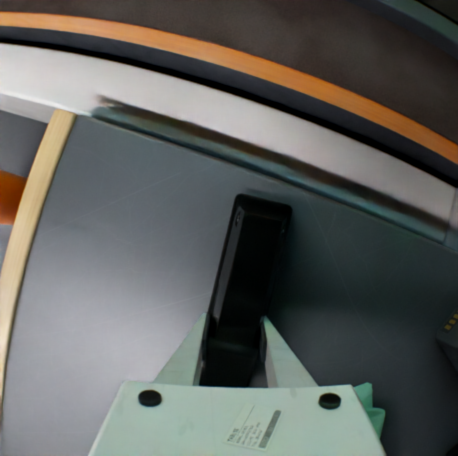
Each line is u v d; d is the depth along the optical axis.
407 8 0.191
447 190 0.270
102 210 0.232
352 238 0.227
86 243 0.232
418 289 0.225
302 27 0.210
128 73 0.281
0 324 0.232
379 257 0.226
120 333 0.229
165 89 0.280
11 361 0.231
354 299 0.226
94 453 0.063
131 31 0.225
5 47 0.287
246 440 0.072
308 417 0.080
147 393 0.087
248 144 0.276
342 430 0.074
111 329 0.230
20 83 0.285
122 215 0.232
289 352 0.158
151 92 0.280
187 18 0.212
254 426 0.077
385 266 0.226
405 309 0.224
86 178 0.234
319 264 0.227
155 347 0.228
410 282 0.225
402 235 0.226
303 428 0.076
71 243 0.232
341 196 0.273
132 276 0.230
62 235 0.233
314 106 0.283
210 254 0.229
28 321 0.231
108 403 0.228
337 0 0.210
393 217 0.271
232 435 0.074
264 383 0.225
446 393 0.220
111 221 0.232
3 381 0.232
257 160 0.276
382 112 0.218
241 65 0.231
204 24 0.212
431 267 0.225
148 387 0.092
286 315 0.227
